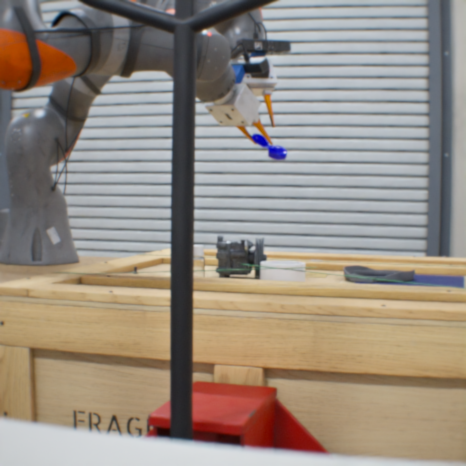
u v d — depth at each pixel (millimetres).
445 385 1364
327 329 1394
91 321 1512
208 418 1208
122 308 1493
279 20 4842
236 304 1434
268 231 4930
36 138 2218
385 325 1367
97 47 1414
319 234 4853
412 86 4643
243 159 4943
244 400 1316
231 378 1446
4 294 1559
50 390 1567
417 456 1384
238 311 1435
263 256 1930
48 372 1566
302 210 4878
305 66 4820
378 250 4775
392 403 1390
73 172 5262
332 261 2192
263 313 1422
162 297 1471
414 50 4624
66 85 2199
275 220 4916
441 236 4687
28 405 1562
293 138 4868
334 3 4730
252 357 1433
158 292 1521
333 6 4743
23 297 1549
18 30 1307
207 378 1478
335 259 2370
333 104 4776
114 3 1119
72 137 2319
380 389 1395
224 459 167
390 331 1365
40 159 2231
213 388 1393
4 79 1326
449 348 1340
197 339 1458
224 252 1909
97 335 1510
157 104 5082
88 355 1539
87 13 1420
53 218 2274
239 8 1074
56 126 2267
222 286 1685
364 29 4704
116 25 1436
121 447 173
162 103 5069
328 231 4833
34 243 2250
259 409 1284
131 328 1491
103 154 5185
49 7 5228
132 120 5117
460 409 1359
